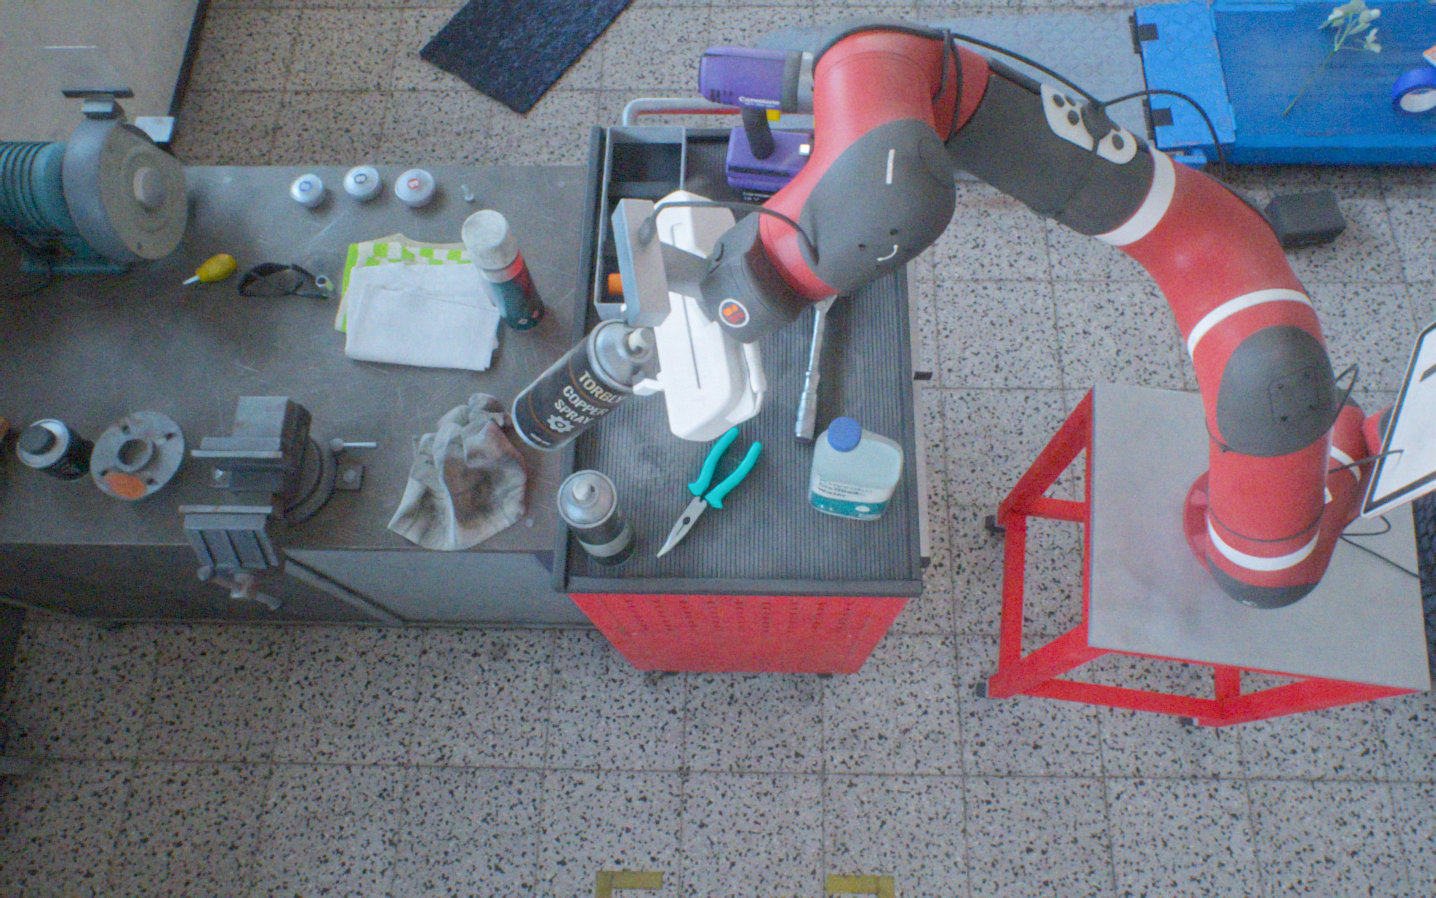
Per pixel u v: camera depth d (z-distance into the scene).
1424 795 2.082
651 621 1.507
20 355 1.559
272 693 2.209
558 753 2.151
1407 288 2.509
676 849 2.077
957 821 2.084
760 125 1.343
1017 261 2.560
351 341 1.523
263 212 1.645
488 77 2.793
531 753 2.152
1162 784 2.101
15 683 2.228
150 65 2.631
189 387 1.533
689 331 0.787
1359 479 1.148
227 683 2.218
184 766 2.156
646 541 1.297
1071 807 2.089
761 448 1.340
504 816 2.107
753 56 1.249
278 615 2.093
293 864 2.081
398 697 2.200
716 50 1.258
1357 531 1.480
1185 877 2.036
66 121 2.318
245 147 2.739
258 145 2.741
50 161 1.441
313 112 2.777
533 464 1.477
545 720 2.176
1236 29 2.646
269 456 1.329
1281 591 1.079
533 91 2.772
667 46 2.833
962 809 2.093
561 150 2.713
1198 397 1.562
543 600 1.881
